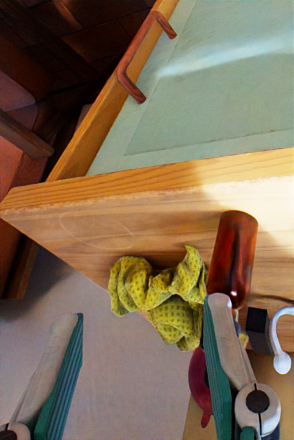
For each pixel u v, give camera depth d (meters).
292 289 0.407
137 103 0.554
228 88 0.489
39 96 1.120
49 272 1.069
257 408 0.147
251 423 0.143
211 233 0.361
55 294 1.008
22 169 1.018
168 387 0.742
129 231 0.388
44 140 1.031
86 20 1.464
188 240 0.379
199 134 0.448
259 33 0.553
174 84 0.549
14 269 0.966
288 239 0.343
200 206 0.334
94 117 0.521
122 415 0.740
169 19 0.723
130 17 1.418
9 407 0.841
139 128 0.507
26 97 1.114
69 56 1.176
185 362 0.761
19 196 0.416
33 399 0.151
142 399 0.746
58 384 0.158
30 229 0.424
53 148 1.037
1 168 1.036
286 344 0.518
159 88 0.558
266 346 0.463
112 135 0.522
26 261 0.961
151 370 0.776
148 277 0.397
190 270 0.378
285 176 0.291
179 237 0.378
